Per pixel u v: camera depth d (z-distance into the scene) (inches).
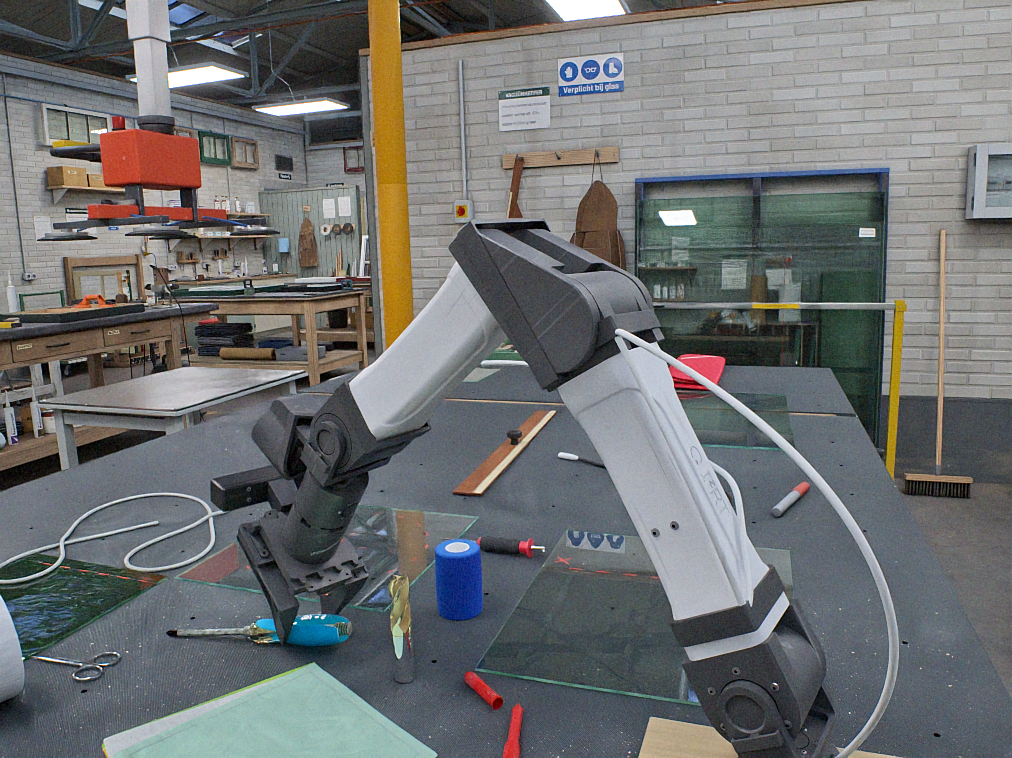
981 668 26.24
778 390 76.80
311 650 29.32
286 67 546.28
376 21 150.69
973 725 23.13
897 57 135.93
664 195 154.13
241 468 54.56
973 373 141.25
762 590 17.68
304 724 24.32
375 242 176.76
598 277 19.09
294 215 458.72
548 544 39.27
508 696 25.96
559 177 160.48
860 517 41.38
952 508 130.71
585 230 157.19
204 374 109.86
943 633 28.80
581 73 154.90
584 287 17.92
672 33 147.98
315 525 26.47
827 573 34.61
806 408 68.37
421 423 24.65
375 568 36.87
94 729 24.29
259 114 461.50
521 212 164.55
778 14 141.18
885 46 136.18
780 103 143.95
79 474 53.86
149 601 33.65
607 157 155.68
